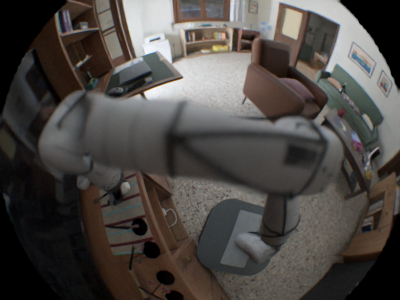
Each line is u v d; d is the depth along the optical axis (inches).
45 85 5.65
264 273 25.39
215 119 3.38
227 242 23.58
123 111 3.14
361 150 27.28
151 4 43.83
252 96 49.14
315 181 3.74
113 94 21.52
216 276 26.65
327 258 21.00
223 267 20.43
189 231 34.85
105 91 24.44
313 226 30.98
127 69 28.13
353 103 44.17
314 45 115.41
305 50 118.20
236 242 21.99
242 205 27.71
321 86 61.68
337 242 23.33
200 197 40.30
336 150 3.26
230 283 24.82
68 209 8.28
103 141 3.02
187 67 87.04
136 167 3.61
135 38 67.43
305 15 36.39
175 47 92.39
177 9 57.23
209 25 77.10
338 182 37.88
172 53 96.85
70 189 10.13
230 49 104.33
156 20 60.61
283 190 4.03
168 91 69.71
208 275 20.24
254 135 2.79
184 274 11.29
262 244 13.11
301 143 3.22
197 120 3.33
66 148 3.00
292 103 31.65
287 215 7.60
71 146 3.25
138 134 3.11
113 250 10.41
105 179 7.48
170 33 77.51
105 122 2.98
